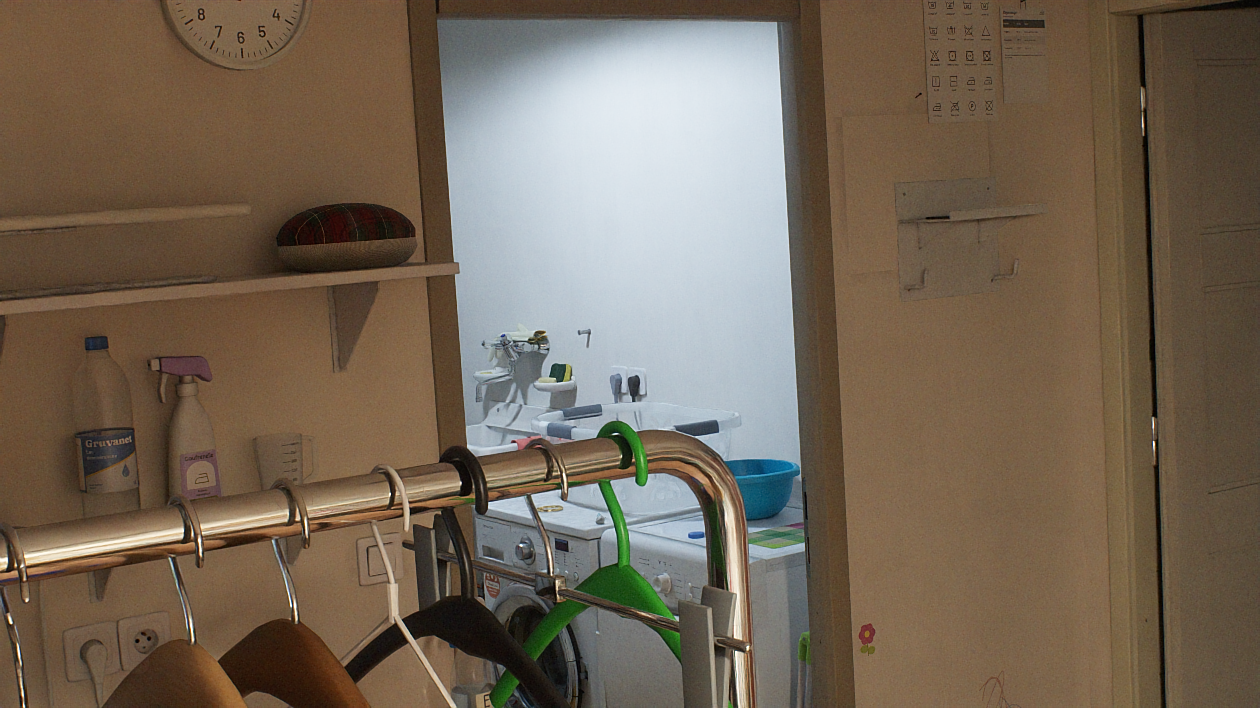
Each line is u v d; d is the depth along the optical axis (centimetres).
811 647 357.6
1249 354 400.2
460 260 623.0
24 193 255.4
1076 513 392.1
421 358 294.6
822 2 342.5
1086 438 390.7
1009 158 374.7
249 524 80.7
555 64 557.4
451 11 294.0
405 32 290.3
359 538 289.1
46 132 256.8
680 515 460.5
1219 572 398.6
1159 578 402.7
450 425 297.2
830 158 345.3
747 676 98.3
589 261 553.0
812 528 351.0
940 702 369.6
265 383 278.6
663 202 516.3
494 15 300.4
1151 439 388.0
